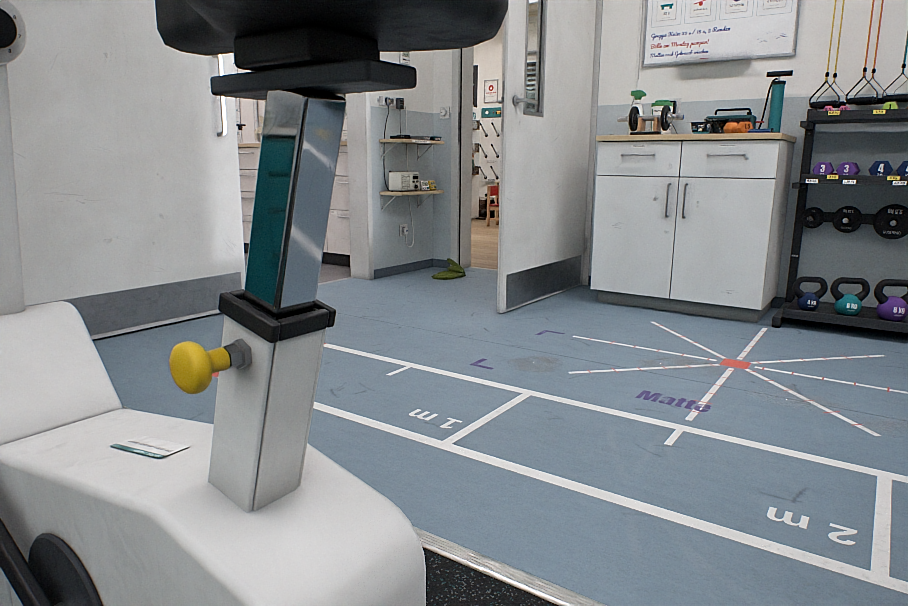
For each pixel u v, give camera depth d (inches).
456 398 81.10
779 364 95.94
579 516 53.97
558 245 143.93
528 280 134.02
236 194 124.39
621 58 144.33
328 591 19.22
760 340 109.20
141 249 109.88
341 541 20.69
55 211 97.65
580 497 57.07
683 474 61.43
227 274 125.00
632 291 132.02
